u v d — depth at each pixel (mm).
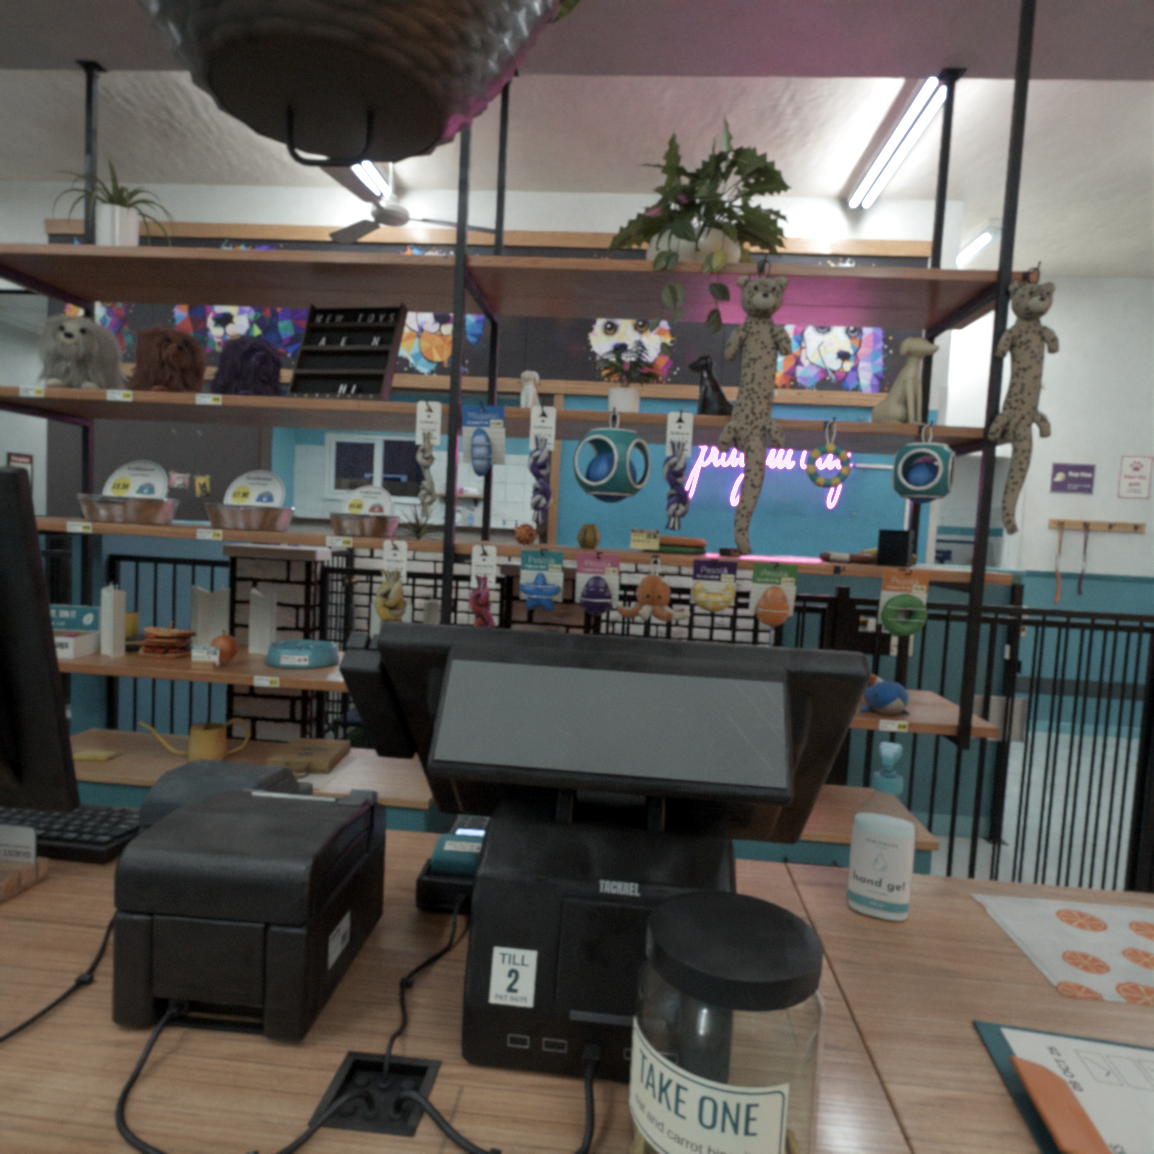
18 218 4858
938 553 8865
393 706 612
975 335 5593
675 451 1882
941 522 8916
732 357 1857
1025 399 1805
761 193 1956
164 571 2967
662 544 2162
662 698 517
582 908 558
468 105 597
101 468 4919
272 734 2590
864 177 4105
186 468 4875
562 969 552
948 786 3546
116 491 2282
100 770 2167
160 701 2990
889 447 2140
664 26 2107
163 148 4301
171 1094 519
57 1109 501
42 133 4201
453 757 505
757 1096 402
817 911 825
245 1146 480
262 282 2171
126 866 569
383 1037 587
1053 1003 679
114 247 2009
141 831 795
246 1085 531
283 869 566
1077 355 5548
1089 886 2474
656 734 506
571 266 1921
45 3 2151
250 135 4099
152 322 4826
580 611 2484
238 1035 581
